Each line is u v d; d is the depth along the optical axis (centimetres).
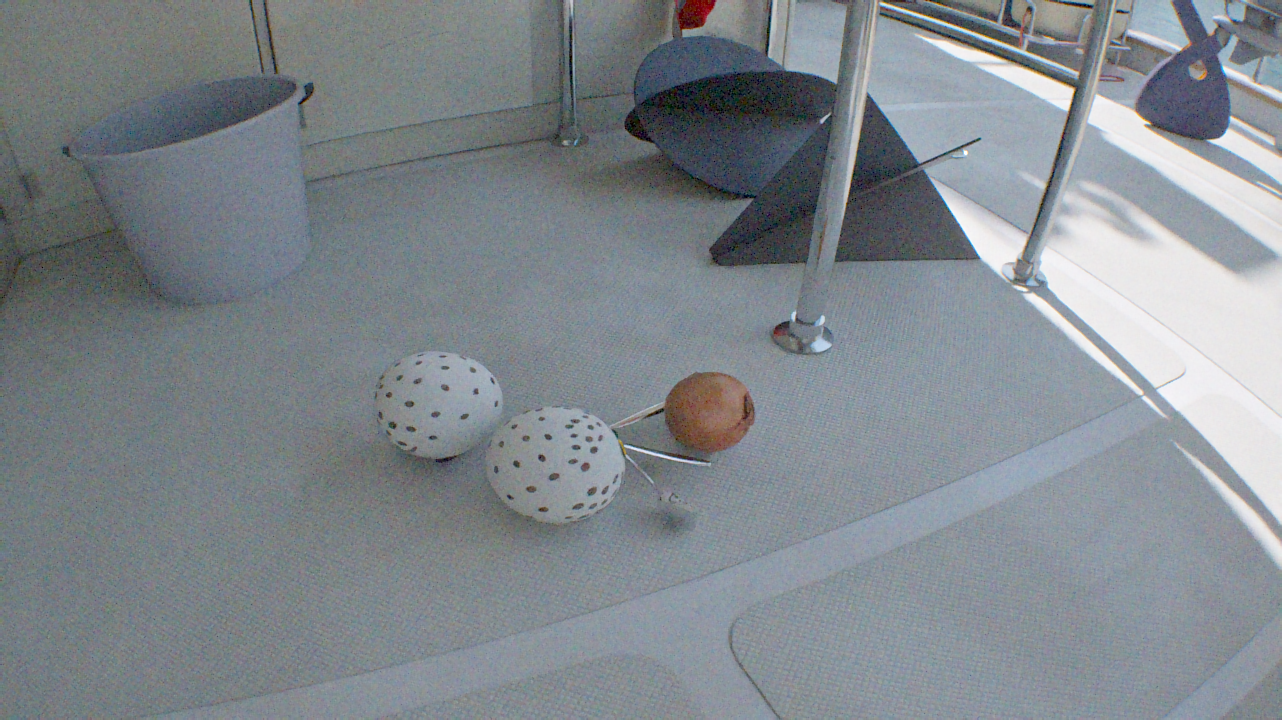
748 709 45.7
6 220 89.2
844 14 219.3
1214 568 51.8
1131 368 74.2
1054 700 44.0
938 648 48.6
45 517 55.8
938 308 82.4
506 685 47.0
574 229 95.2
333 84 98.2
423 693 46.3
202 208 72.0
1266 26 124.8
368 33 94.7
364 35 94.7
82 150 70.8
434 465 63.2
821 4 232.3
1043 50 206.3
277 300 82.9
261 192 76.0
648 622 51.5
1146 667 45.1
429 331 78.1
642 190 104.4
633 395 70.5
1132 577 52.2
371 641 49.2
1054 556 54.6
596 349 75.9
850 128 58.8
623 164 111.6
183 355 74.8
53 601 48.7
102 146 76.0
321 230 96.0
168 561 53.5
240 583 52.4
